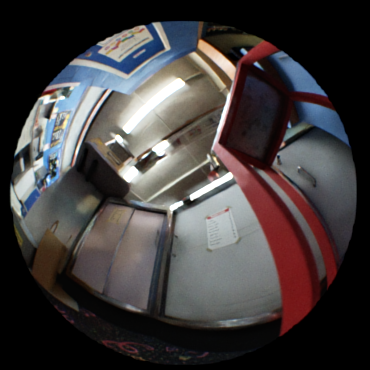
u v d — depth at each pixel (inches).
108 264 17.25
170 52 24.90
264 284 7.58
